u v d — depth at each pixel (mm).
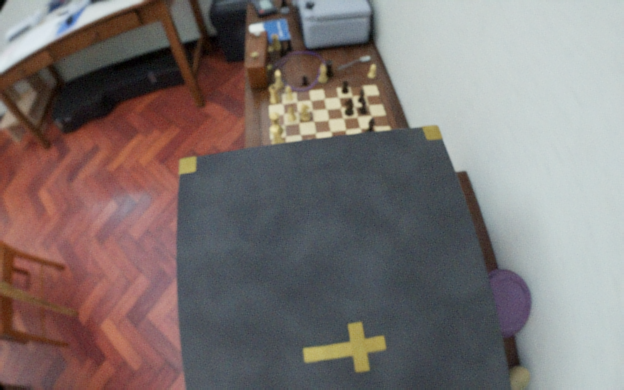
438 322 268
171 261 1277
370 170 338
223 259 296
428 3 543
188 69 1392
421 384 243
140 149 1540
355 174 336
